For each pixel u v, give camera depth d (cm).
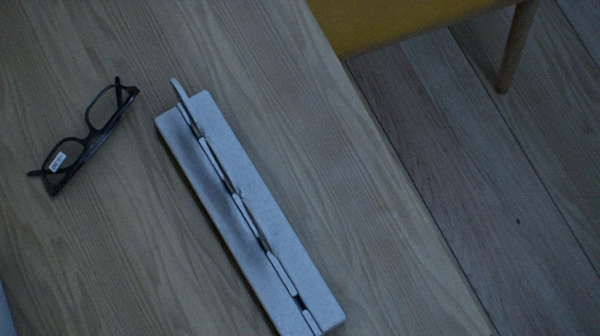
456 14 129.1
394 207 92.2
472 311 89.3
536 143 171.8
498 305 164.2
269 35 97.4
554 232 167.3
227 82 96.2
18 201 93.4
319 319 87.0
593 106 173.3
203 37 97.6
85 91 96.3
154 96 96.0
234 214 89.9
